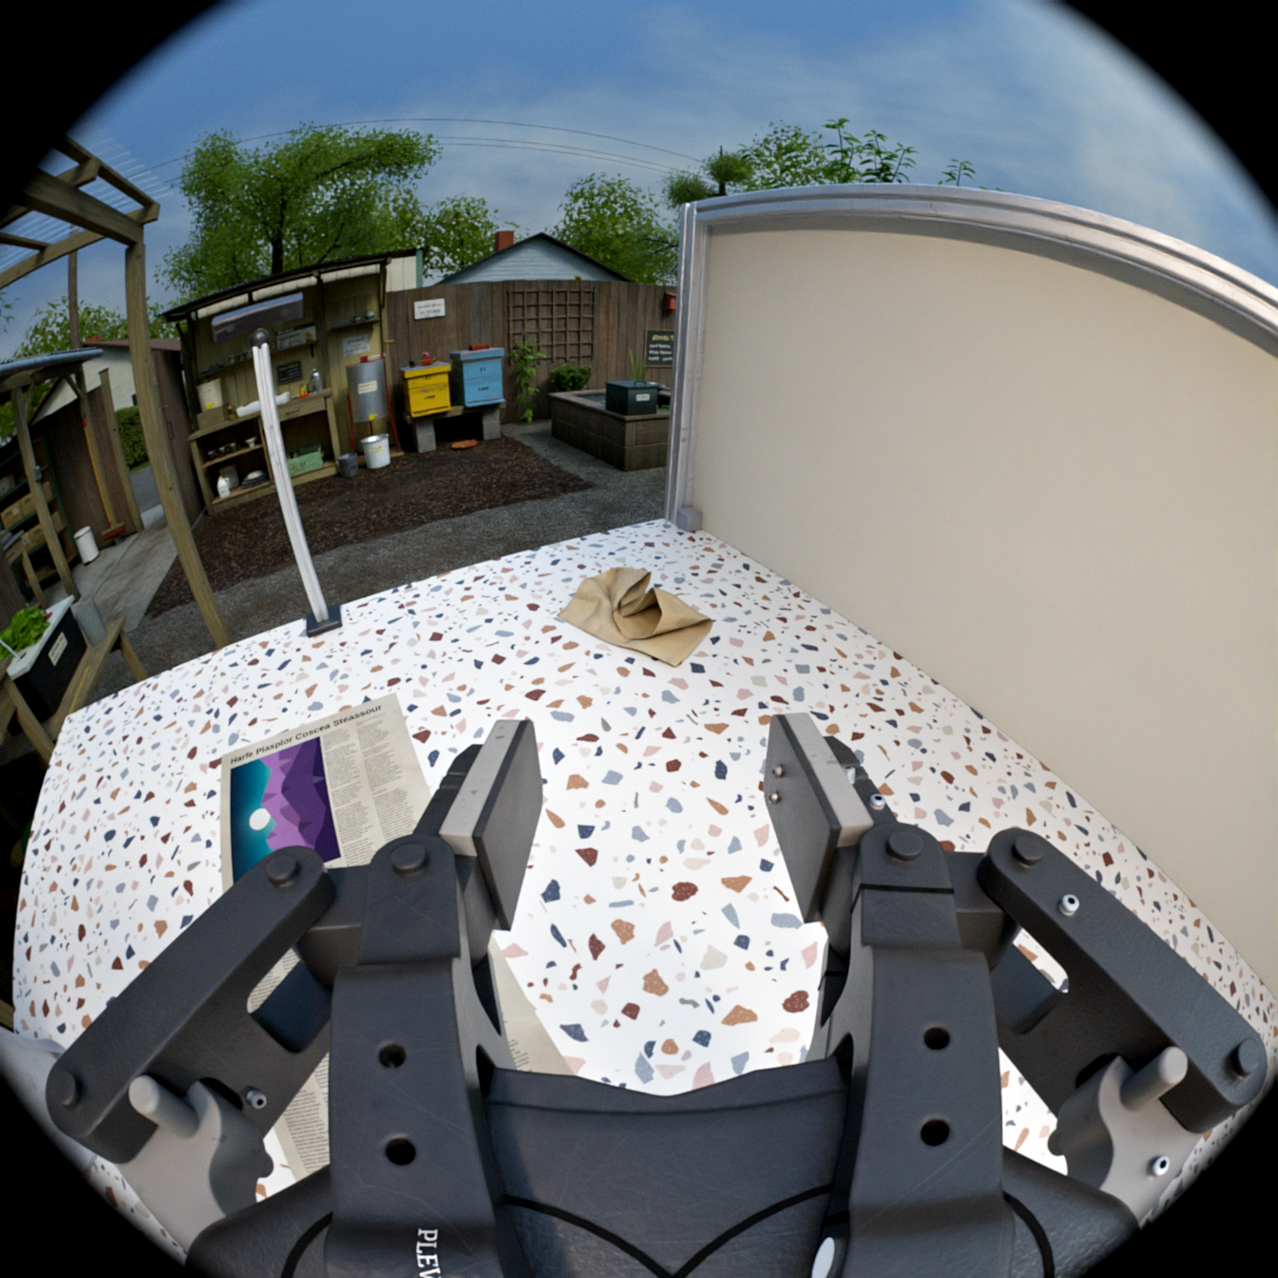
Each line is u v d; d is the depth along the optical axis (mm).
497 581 767
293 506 538
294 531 559
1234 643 225
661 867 397
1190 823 281
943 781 468
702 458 884
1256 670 200
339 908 51
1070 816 408
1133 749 357
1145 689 337
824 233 482
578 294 4951
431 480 3777
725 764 492
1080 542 377
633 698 567
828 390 602
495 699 554
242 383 3401
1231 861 216
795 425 677
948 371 443
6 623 721
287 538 2920
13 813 572
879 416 552
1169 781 312
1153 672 325
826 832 63
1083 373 303
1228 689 236
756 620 705
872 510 618
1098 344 272
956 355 425
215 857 335
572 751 499
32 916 167
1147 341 221
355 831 395
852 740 520
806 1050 262
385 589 2356
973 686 554
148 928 246
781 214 503
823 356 584
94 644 1062
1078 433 337
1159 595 304
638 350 5815
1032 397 368
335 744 478
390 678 572
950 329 415
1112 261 207
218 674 549
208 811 375
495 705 547
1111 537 341
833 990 53
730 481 843
